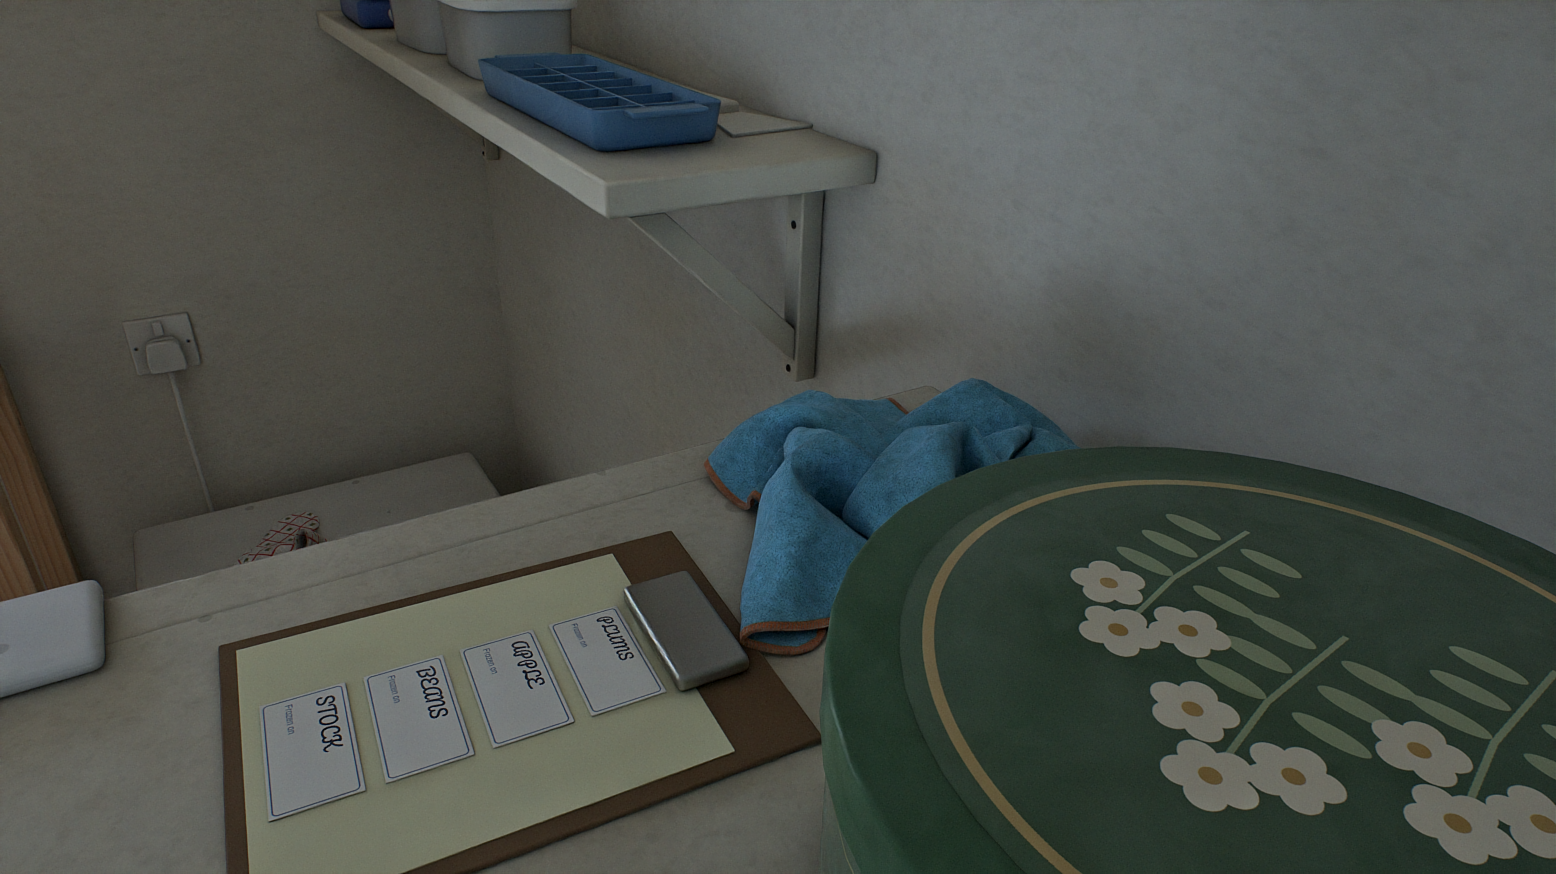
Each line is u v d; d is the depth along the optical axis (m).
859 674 0.252
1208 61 0.490
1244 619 0.276
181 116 1.390
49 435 1.474
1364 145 0.436
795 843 0.349
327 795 0.356
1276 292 0.487
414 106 1.544
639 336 1.226
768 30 0.823
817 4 0.757
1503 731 0.240
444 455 1.827
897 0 0.677
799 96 0.806
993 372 0.679
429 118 1.563
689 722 0.393
